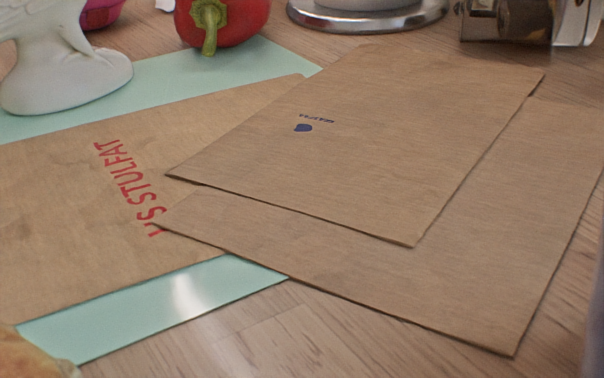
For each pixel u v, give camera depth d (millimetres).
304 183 341
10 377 176
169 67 502
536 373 232
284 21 589
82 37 441
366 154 364
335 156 363
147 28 591
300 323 260
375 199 325
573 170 344
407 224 306
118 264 293
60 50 442
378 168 350
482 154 363
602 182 337
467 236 301
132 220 323
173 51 535
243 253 294
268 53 517
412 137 379
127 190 347
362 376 235
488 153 364
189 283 282
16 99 432
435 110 411
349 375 236
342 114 408
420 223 307
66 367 202
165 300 273
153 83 476
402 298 267
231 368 241
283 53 516
